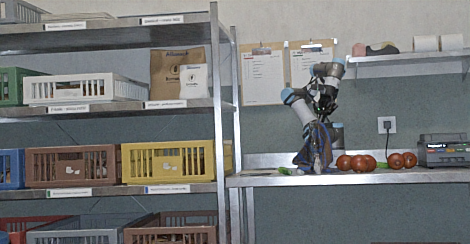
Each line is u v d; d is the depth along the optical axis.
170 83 2.929
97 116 3.380
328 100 2.788
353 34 3.229
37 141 3.448
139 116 3.373
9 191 2.791
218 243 2.715
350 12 3.235
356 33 3.227
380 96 3.198
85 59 3.427
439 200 3.141
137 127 3.372
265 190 3.263
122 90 2.896
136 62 3.386
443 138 2.826
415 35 3.186
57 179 2.777
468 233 3.118
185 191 2.678
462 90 3.145
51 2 3.465
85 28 2.767
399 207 3.166
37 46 3.343
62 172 2.775
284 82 3.229
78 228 3.337
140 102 2.723
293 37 3.271
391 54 2.999
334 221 3.208
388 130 3.155
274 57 3.241
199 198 3.310
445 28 3.167
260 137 3.277
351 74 3.222
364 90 3.210
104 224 3.347
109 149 2.747
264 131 3.275
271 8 3.293
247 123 3.289
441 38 3.010
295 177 2.584
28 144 3.454
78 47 3.408
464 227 3.121
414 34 3.186
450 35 3.016
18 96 2.830
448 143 2.789
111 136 3.391
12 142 3.467
